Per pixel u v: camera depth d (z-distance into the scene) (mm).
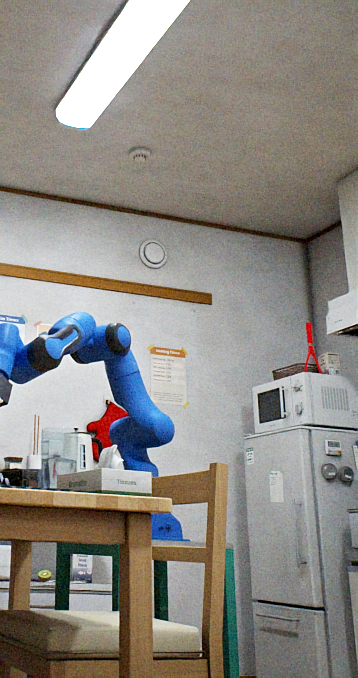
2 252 4069
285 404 3743
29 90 3297
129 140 3665
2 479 1741
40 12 2812
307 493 3427
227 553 2331
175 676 1631
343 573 3348
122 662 1456
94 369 4005
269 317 4454
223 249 4517
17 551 2189
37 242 4154
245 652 3745
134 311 4194
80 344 2370
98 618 1789
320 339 4459
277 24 2822
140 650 1443
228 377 4236
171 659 1648
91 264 4210
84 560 3412
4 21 2869
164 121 3491
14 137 3682
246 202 4259
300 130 3517
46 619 1711
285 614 3425
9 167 3977
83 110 3264
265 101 3304
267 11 2757
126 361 2534
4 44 3001
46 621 1665
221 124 3496
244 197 4200
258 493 3752
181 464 3975
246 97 3281
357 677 3207
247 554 3920
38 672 1612
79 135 3640
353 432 3610
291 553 3448
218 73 3125
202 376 4188
